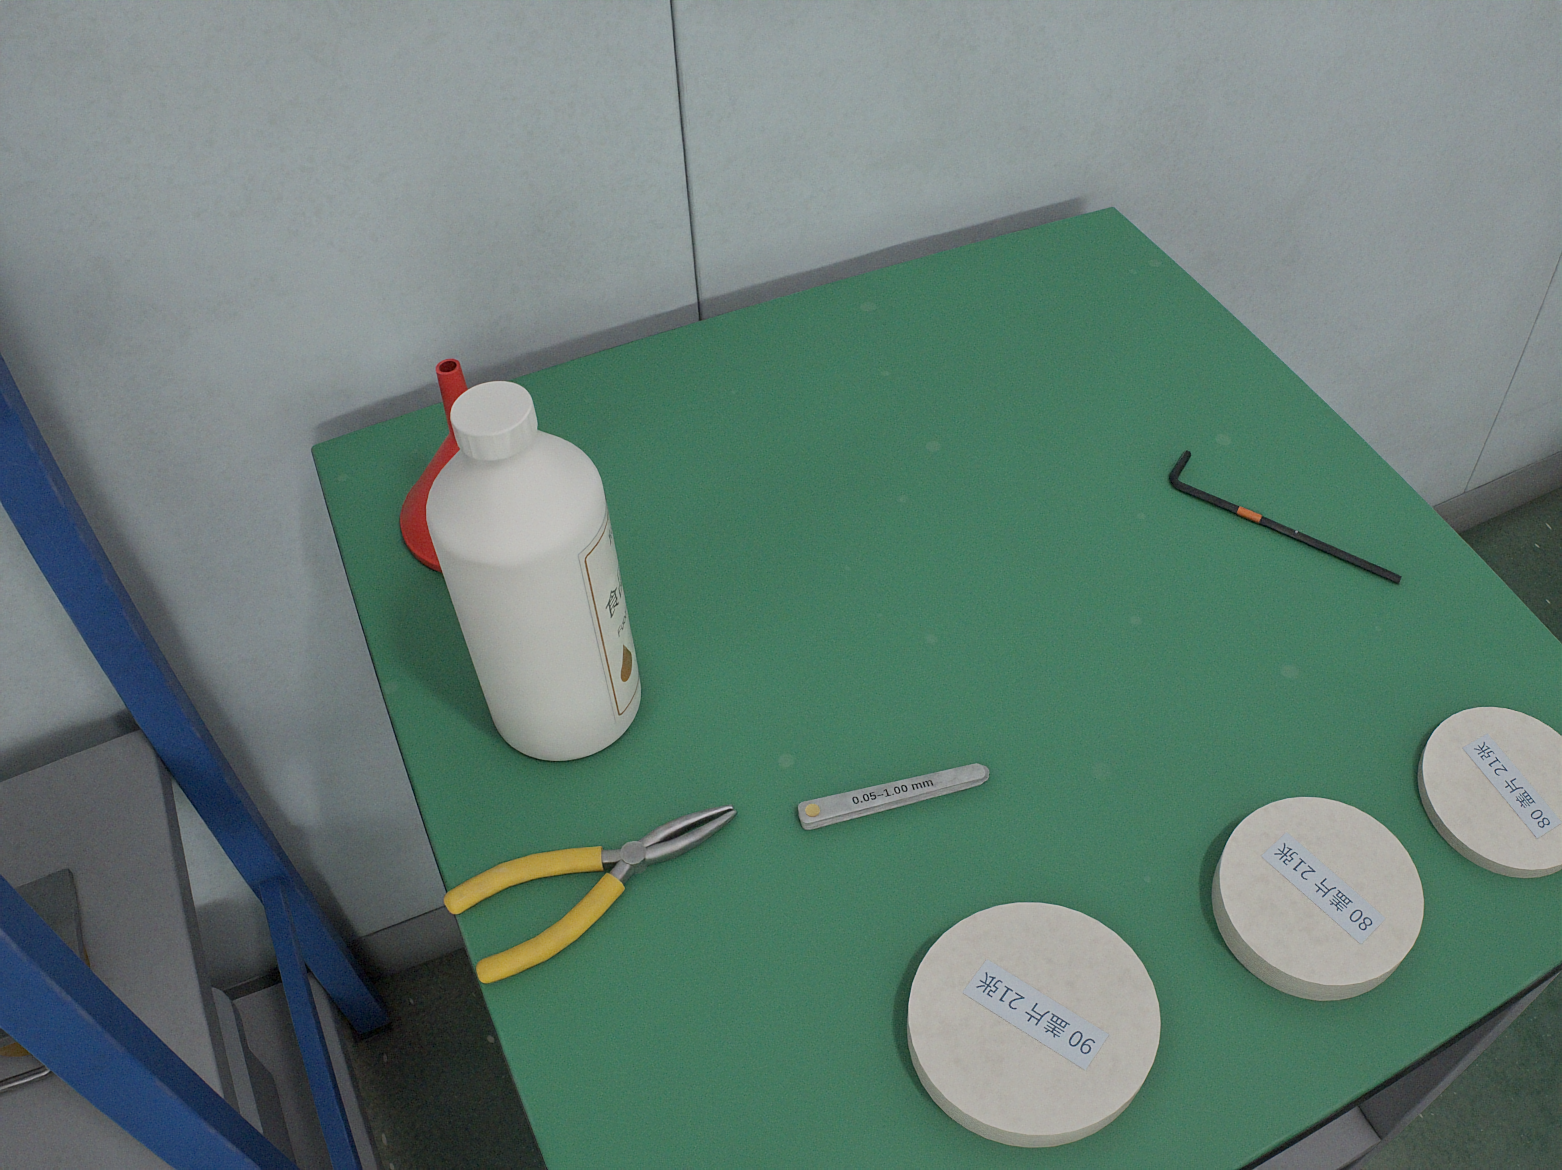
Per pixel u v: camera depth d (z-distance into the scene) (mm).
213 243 811
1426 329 1505
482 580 628
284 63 747
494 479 609
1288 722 755
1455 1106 1375
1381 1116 1062
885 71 945
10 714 997
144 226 778
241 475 950
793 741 754
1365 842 681
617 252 962
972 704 768
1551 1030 1424
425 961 1524
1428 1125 1363
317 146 798
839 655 793
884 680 781
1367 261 1359
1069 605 815
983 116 1013
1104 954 645
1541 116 1307
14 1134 808
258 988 1418
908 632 803
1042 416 926
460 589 644
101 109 709
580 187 909
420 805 730
